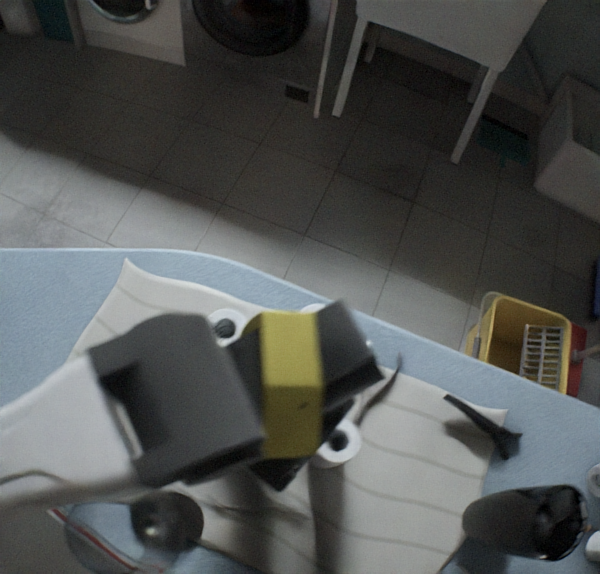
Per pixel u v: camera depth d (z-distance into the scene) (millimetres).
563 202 1825
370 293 1571
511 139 1952
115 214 1597
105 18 1709
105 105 1809
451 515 487
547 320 1363
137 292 561
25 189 1605
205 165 1717
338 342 257
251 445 225
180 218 1615
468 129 1654
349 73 1648
